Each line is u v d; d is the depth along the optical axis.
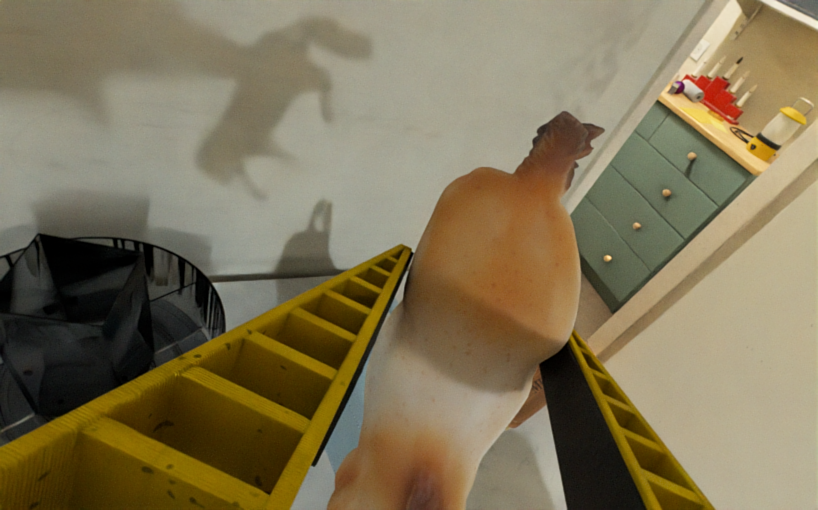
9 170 0.401
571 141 0.134
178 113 0.419
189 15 0.363
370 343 0.078
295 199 0.550
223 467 0.055
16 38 0.331
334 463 0.460
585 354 0.122
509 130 0.595
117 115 0.400
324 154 0.515
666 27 0.559
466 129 0.566
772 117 1.822
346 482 0.132
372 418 0.128
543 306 0.113
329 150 0.514
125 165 0.438
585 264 2.207
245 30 0.387
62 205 0.445
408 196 0.619
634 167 1.924
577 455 0.093
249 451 0.054
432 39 0.457
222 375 0.063
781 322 1.210
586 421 0.096
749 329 1.280
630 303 1.679
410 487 0.114
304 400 0.065
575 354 0.118
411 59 0.465
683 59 0.597
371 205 0.606
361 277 0.107
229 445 0.054
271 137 0.474
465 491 0.121
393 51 0.451
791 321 1.189
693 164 1.700
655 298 1.589
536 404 0.558
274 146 0.483
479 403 0.118
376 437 0.125
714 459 1.379
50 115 0.380
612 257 2.035
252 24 0.385
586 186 0.740
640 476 0.075
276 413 0.053
